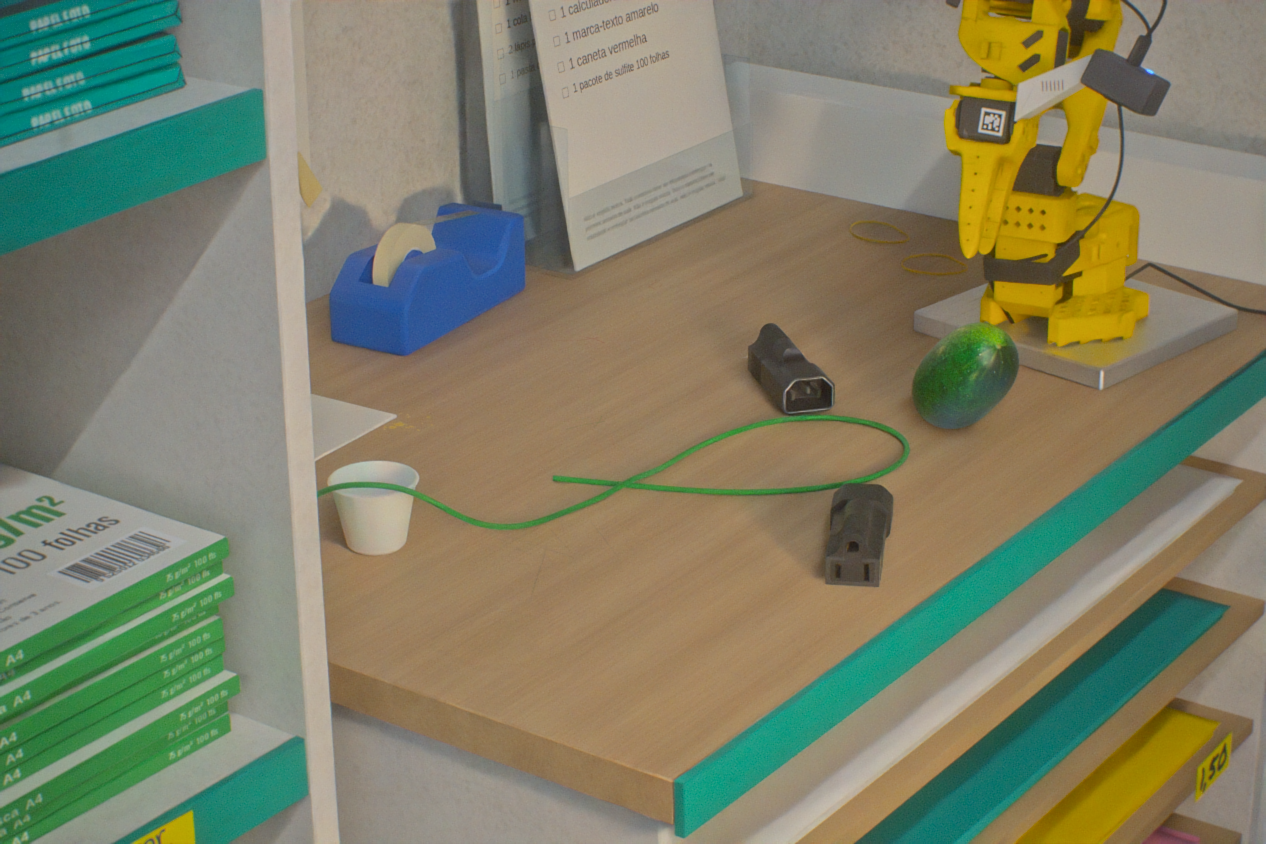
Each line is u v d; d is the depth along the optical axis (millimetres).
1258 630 1951
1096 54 1552
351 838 1435
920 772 1529
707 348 1789
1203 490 1857
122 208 1159
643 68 1974
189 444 1322
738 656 1383
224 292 1273
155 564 1272
